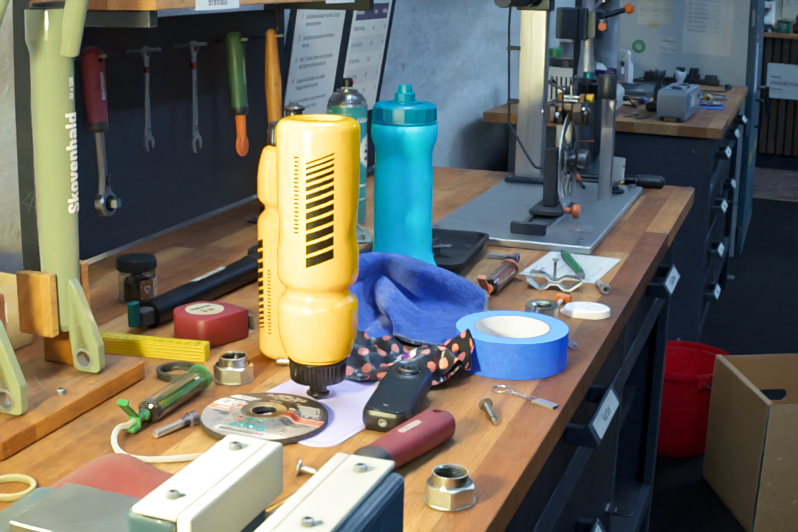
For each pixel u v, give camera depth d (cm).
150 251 164.0
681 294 332.5
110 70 134.7
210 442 97.8
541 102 213.8
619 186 215.3
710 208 337.0
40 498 66.6
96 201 128.1
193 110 148.4
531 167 217.3
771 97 770.1
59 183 103.5
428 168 141.2
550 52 369.4
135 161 142.3
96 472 86.0
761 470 250.9
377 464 60.9
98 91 125.7
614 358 160.0
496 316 122.8
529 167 217.5
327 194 99.9
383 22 220.9
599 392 140.1
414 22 277.7
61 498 64.5
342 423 102.4
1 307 97.7
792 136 773.3
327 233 100.7
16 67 120.2
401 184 139.9
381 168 140.8
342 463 61.0
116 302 138.5
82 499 64.6
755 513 253.5
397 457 91.2
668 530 260.1
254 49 169.7
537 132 215.4
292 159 99.6
